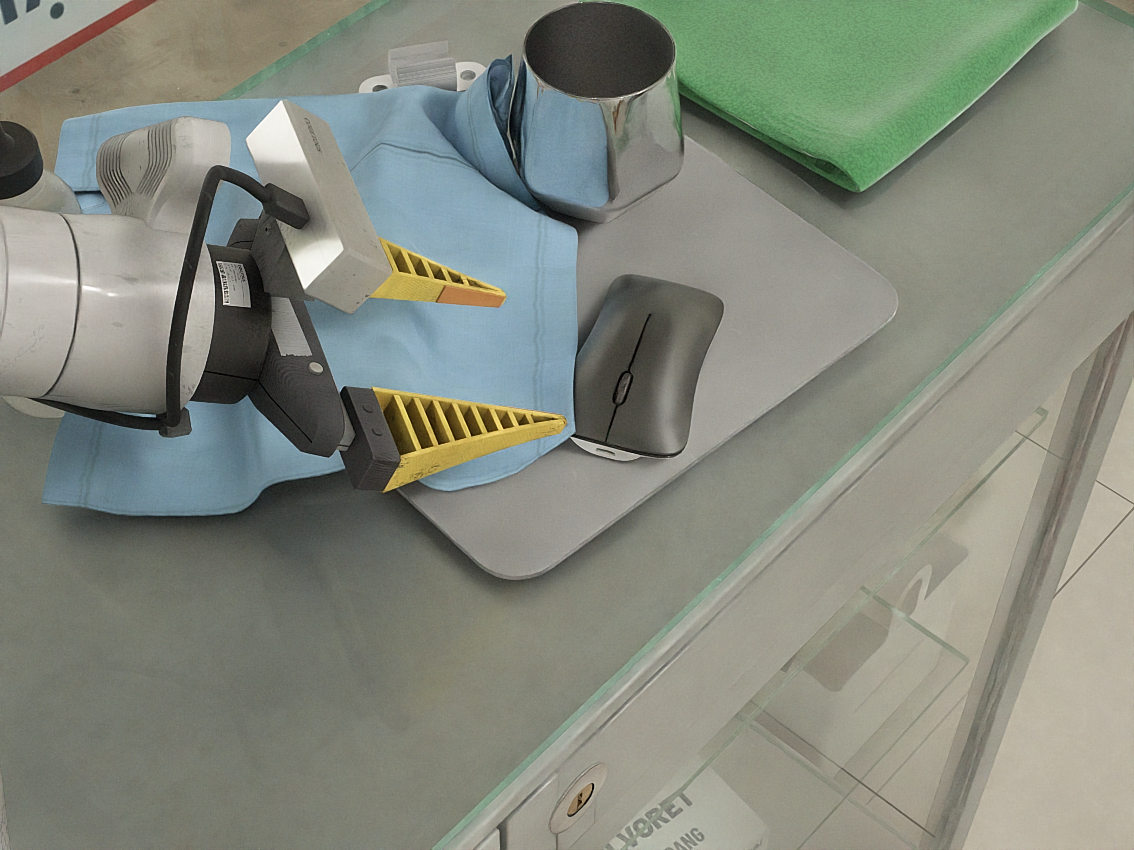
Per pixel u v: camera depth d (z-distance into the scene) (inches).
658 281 35.77
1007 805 76.29
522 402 34.18
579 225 37.64
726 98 39.78
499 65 36.51
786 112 39.39
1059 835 75.47
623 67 37.49
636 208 37.98
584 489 33.40
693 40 40.88
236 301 28.88
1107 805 76.36
